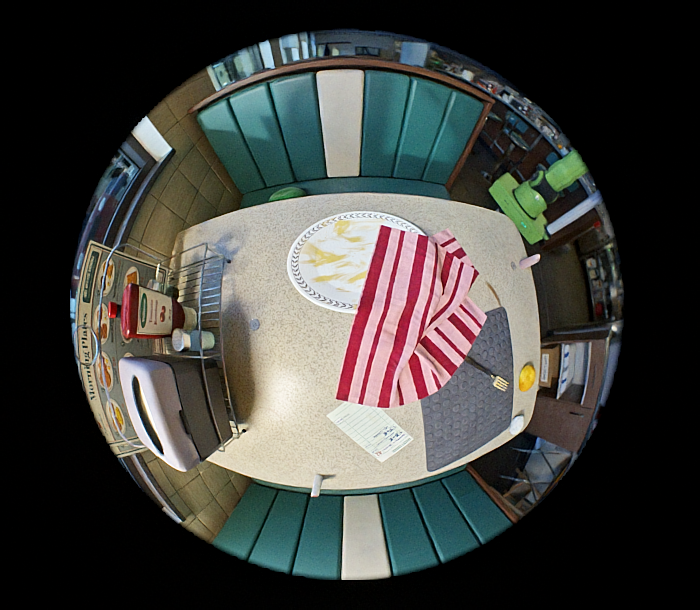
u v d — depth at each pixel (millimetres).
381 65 152
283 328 319
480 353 302
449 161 545
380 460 272
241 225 357
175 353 308
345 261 326
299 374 305
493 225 357
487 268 336
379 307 298
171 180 276
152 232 267
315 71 192
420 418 288
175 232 369
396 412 292
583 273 1145
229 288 332
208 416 195
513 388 284
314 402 297
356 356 309
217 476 334
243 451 272
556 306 1061
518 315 317
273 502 383
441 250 331
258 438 281
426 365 300
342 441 283
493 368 295
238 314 323
